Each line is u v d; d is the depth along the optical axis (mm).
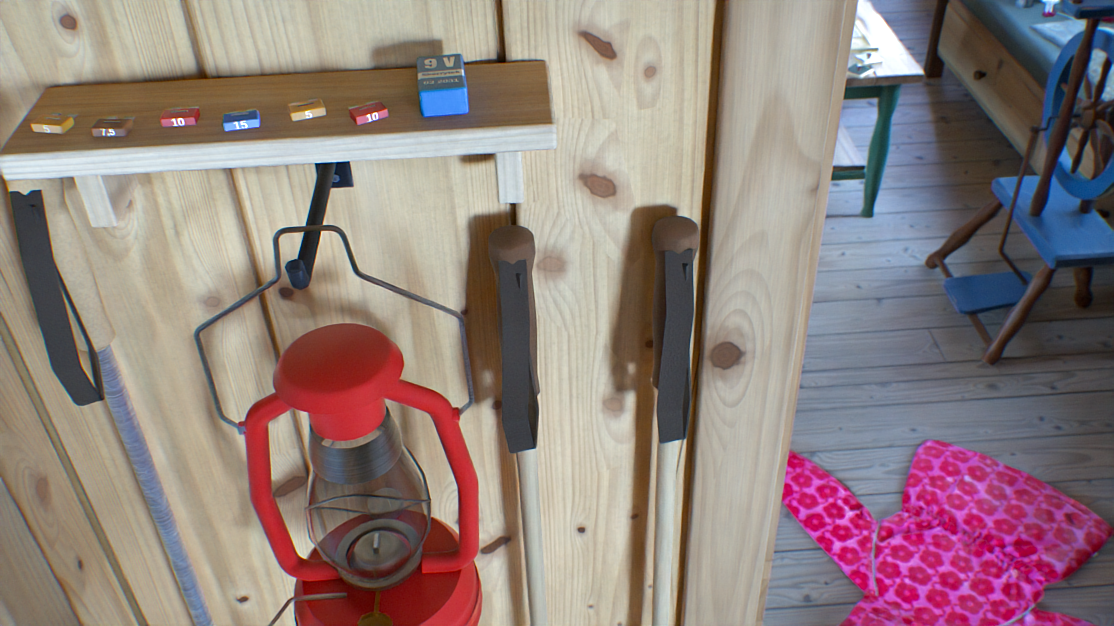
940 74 3920
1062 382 2583
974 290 2775
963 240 2865
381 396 610
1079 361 2642
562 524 887
